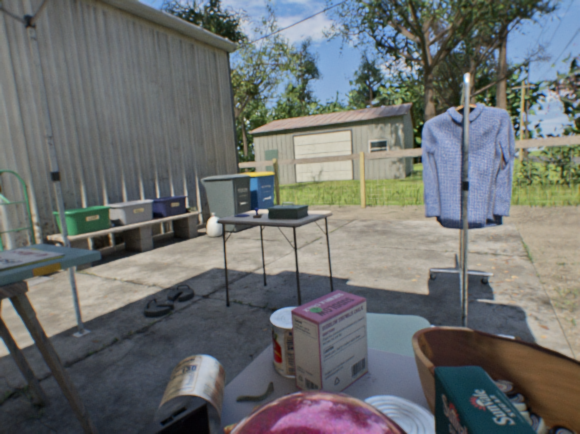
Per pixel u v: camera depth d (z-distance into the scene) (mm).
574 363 383
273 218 2415
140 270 3905
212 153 6746
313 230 5620
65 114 4374
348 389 513
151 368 1896
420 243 4286
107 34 4841
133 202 5087
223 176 5706
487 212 2016
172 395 409
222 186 5745
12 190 3890
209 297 2921
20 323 2634
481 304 2426
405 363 569
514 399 395
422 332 462
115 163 4977
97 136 4710
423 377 409
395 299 2614
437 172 2087
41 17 4121
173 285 3297
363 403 243
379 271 3303
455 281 2906
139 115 5311
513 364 429
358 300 525
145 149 5415
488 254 3628
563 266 3098
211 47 6680
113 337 2298
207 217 6658
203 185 6549
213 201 5909
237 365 1870
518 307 2338
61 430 1468
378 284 2956
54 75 4255
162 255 4569
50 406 1631
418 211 6907
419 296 2640
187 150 6184
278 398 253
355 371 527
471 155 2023
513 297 2508
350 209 7885
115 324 2501
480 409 223
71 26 4420
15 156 3913
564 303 2359
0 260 1292
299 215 2339
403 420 333
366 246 4319
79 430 1461
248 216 2642
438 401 268
